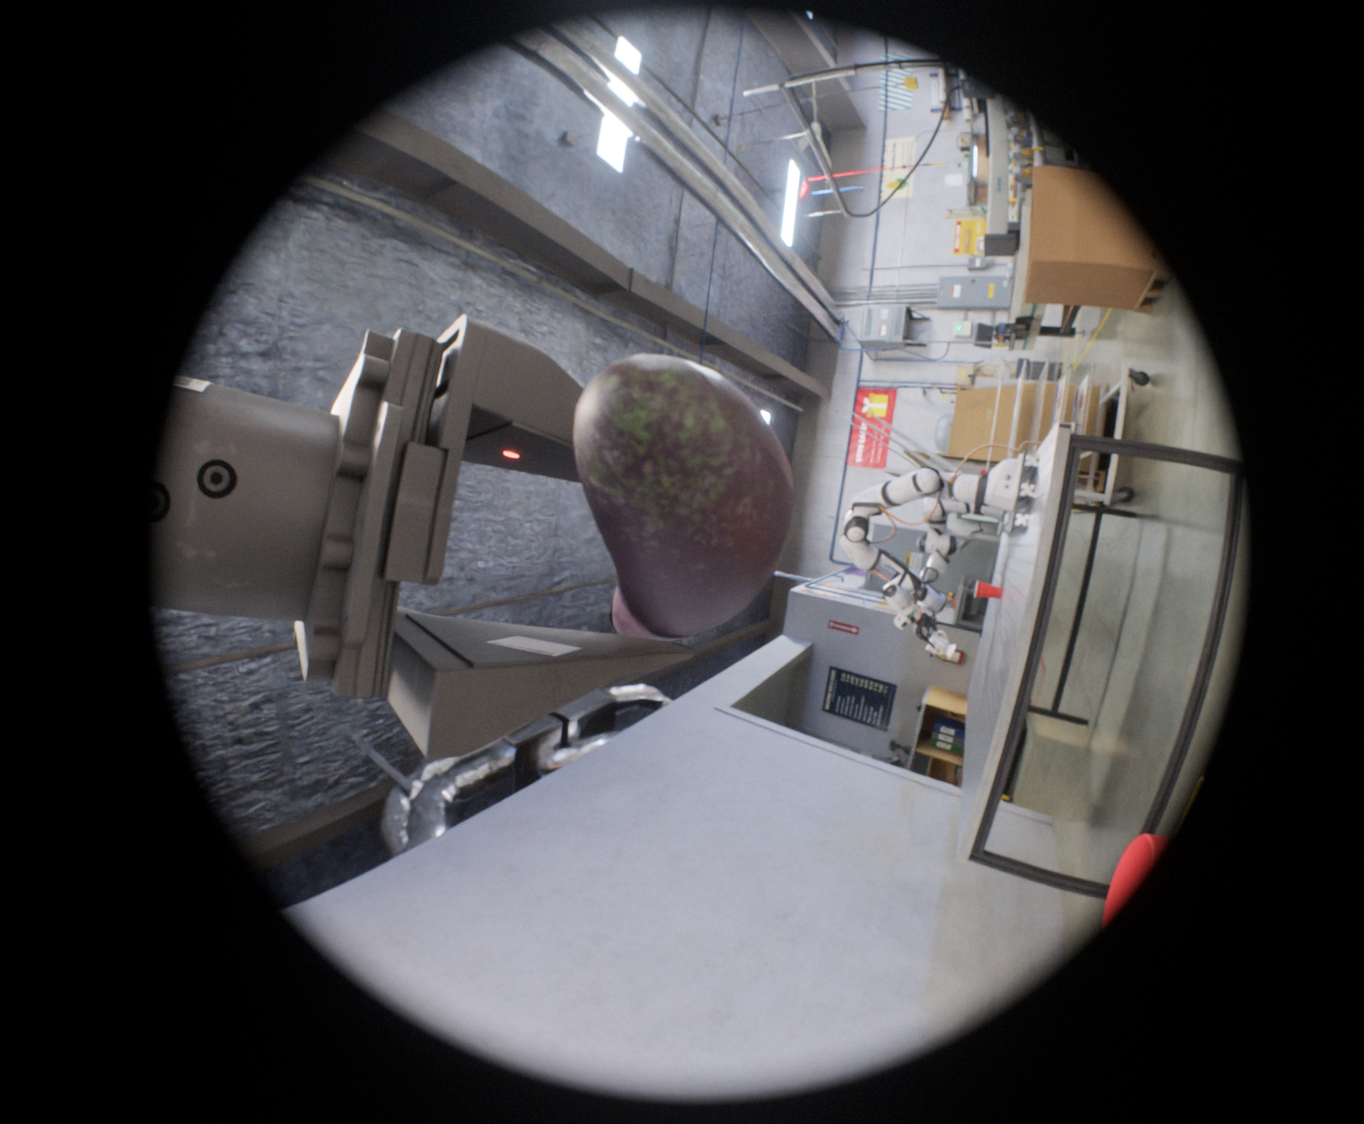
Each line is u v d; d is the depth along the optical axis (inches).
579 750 139.35
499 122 126.56
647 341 209.02
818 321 297.15
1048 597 48.59
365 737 128.46
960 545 230.12
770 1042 54.38
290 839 103.59
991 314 279.23
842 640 223.40
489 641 5.06
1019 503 72.43
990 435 137.25
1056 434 47.58
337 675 3.68
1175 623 66.11
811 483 349.89
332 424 4.29
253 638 99.14
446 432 3.85
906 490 73.54
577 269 165.26
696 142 162.05
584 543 200.78
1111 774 77.90
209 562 3.42
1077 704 112.70
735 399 2.92
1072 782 99.77
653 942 69.47
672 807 103.44
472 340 3.93
